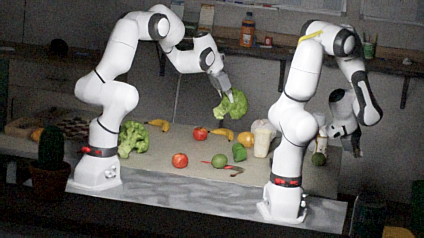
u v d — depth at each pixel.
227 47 5.400
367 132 5.739
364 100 3.472
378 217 1.827
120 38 3.447
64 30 5.924
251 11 5.690
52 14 5.913
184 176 3.670
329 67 5.687
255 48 5.464
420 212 5.512
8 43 5.904
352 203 5.850
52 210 1.923
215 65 3.955
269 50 5.445
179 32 3.687
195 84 5.858
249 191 3.570
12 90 5.615
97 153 3.440
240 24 5.720
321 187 3.772
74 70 5.518
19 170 5.774
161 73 5.871
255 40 5.539
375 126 5.722
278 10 5.660
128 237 1.872
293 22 5.661
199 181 3.628
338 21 5.613
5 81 5.610
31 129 4.062
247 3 5.663
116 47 3.440
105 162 3.447
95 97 3.415
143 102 5.944
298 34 5.673
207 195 3.474
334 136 3.649
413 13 5.509
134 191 3.434
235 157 3.981
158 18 3.505
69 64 5.499
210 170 3.846
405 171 5.754
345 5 5.564
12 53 5.604
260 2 5.651
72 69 5.519
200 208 3.327
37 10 5.924
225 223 1.952
